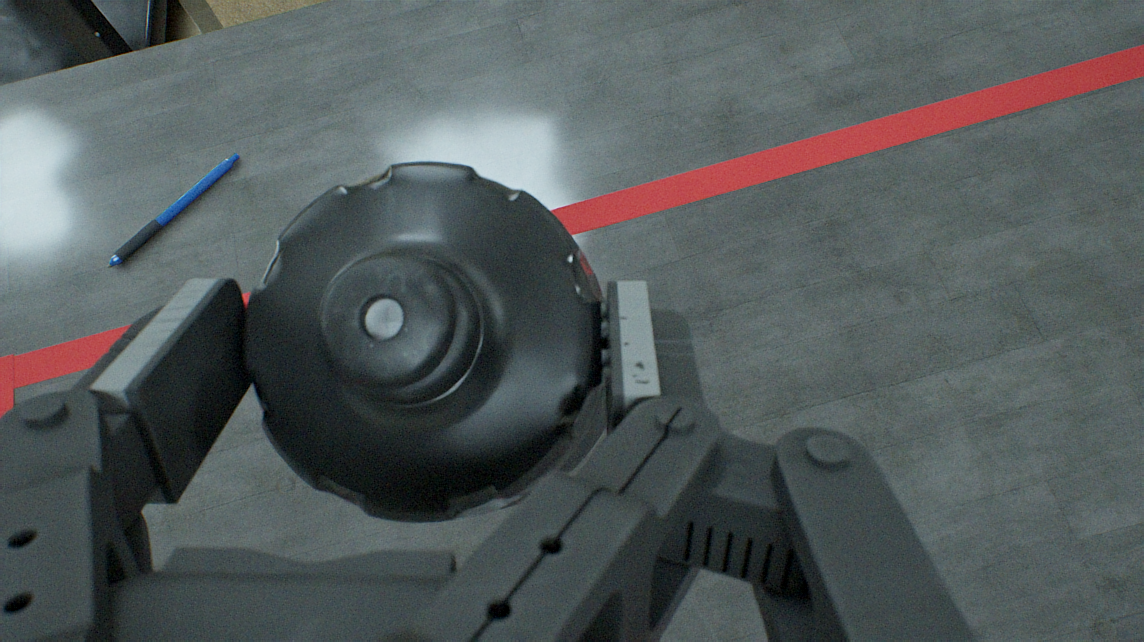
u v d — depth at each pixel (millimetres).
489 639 69
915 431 567
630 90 691
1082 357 577
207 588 82
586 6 728
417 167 144
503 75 707
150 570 111
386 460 136
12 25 1648
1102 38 674
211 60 738
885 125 659
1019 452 556
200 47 745
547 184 663
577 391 138
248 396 615
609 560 77
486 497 138
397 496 137
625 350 119
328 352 119
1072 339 582
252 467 594
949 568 533
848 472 95
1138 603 517
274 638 77
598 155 670
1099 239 609
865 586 80
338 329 118
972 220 623
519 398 136
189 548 88
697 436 100
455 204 141
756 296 613
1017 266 606
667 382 119
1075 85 659
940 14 695
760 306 610
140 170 699
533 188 663
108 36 1441
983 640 516
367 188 144
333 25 743
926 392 576
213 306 135
